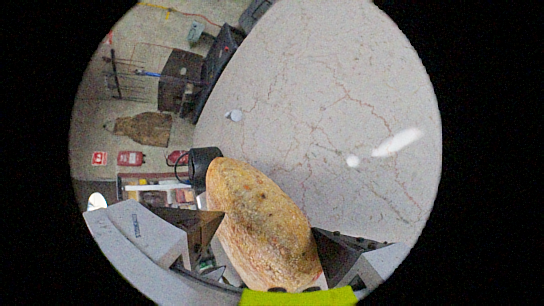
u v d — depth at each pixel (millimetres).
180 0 344
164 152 1120
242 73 299
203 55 887
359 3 57
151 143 1027
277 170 199
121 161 732
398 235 50
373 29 63
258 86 243
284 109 190
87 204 564
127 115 909
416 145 52
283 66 190
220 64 526
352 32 87
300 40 156
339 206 116
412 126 56
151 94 1052
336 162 126
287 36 177
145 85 903
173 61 612
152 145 1037
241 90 297
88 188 676
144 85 896
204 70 824
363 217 90
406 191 57
